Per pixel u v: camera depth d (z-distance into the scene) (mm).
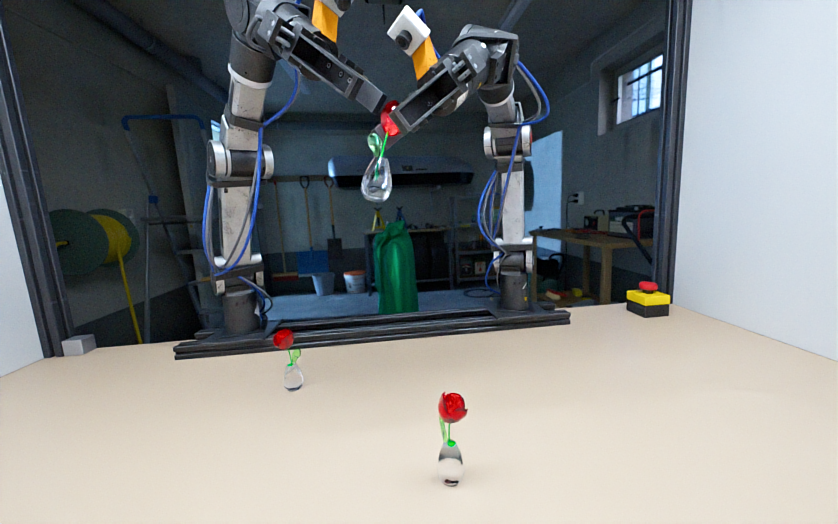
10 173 696
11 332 693
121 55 2177
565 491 350
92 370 681
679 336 718
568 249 3334
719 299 796
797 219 631
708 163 802
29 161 713
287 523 328
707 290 826
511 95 543
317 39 360
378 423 474
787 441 406
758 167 693
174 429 481
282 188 4424
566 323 811
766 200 682
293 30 350
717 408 474
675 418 457
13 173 700
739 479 355
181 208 2700
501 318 777
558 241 3523
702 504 329
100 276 1913
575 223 3177
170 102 2313
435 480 372
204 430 476
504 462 393
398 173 3794
